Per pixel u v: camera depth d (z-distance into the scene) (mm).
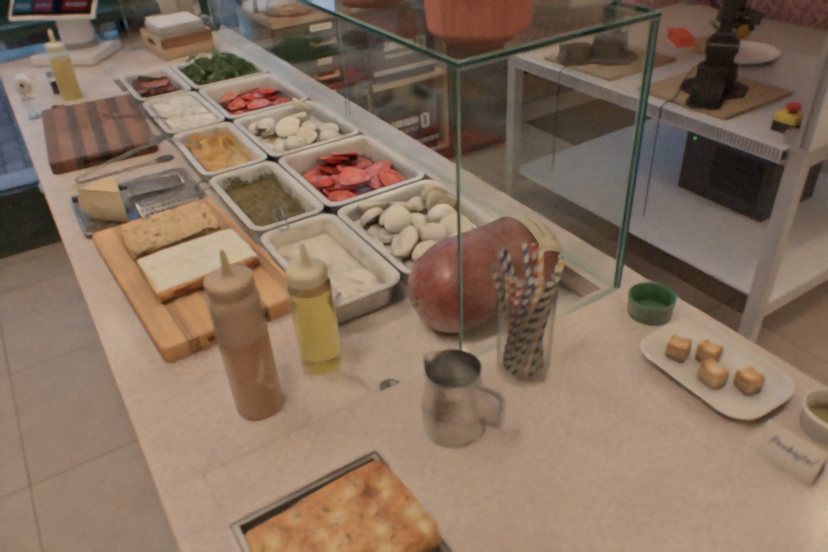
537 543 820
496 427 919
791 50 2614
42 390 2419
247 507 884
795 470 878
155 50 2595
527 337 1001
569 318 1170
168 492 910
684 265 2853
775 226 2068
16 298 2906
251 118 1991
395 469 922
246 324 910
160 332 1140
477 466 919
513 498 874
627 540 817
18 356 2584
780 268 2395
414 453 944
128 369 1120
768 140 1971
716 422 962
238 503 890
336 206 1520
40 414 2320
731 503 852
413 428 982
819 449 855
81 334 2675
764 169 2556
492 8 816
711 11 3128
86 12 2462
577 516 848
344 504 831
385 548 784
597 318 1166
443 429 928
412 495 836
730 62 2204
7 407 2357
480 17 821
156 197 1567
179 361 1130
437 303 1137
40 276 3038
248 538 799
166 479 928
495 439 957
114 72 2467
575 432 960
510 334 1014
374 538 790
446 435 933
